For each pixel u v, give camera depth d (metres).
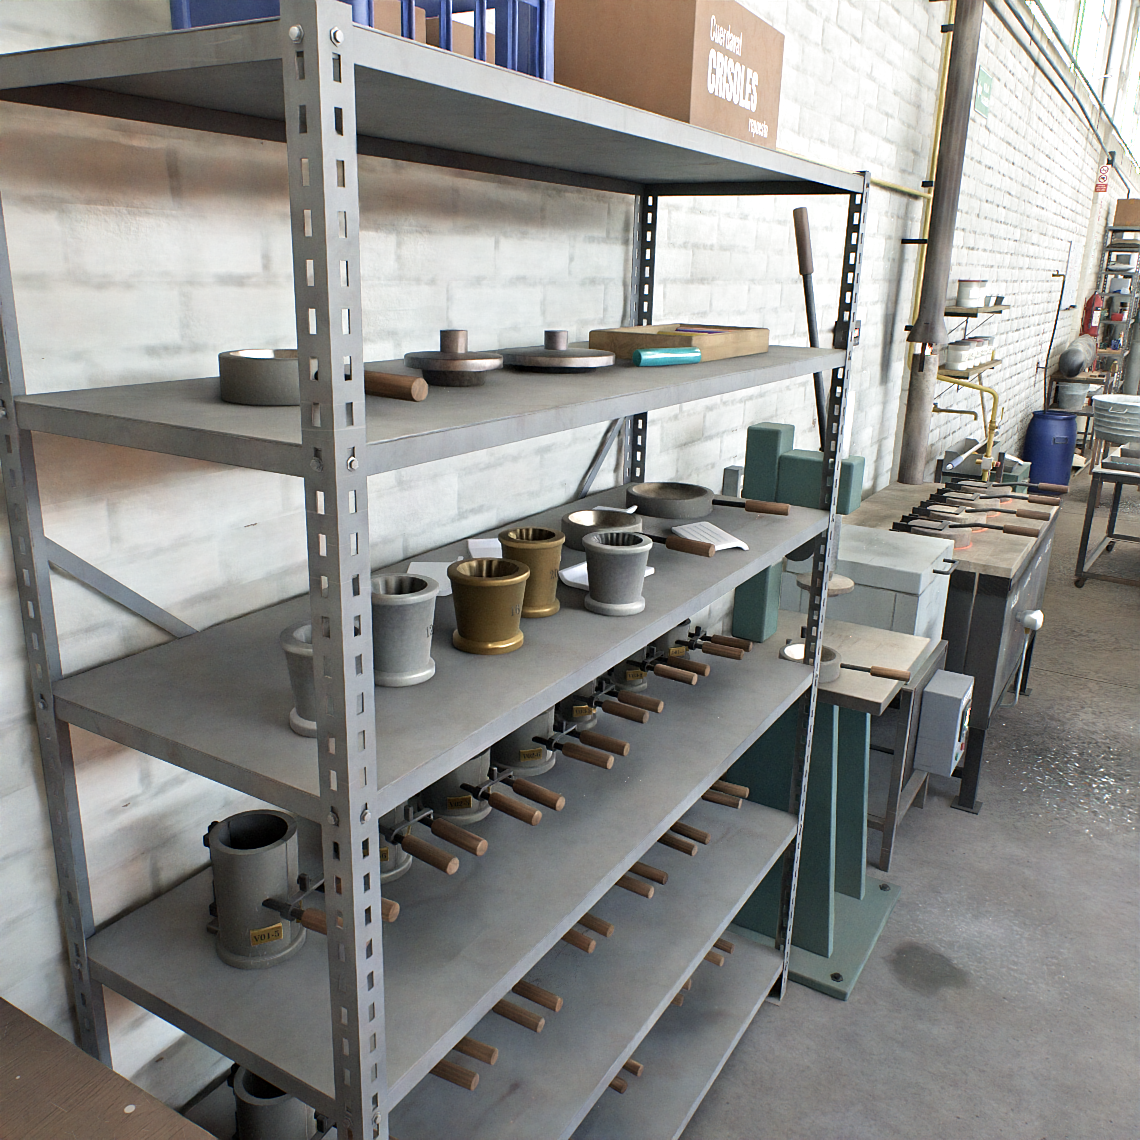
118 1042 1.425
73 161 1.148
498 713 1.159
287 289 1.451
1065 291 9.295
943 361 5.358
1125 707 4.287
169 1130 1.031
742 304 2.882
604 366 1.606
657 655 2.108
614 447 2.375
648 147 1.545
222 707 1.155
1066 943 2.758
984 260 5.822
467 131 1.413
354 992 1.008
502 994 1.272
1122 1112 2.203
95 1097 1.069
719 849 2.248
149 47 0.855
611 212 2.184
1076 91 7.771
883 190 3.891
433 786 1.592
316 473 0.866
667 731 1.946
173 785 1.431
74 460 1.211
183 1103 1.547
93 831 1.326
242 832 1.309
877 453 4.500
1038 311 8.089
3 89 1.044
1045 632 5.166
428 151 1.610
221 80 1.053
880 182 3.671
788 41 2.842
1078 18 7.574
